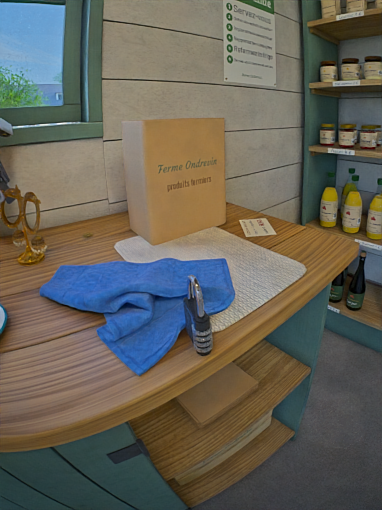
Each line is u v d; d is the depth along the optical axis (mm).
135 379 225
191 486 437
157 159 532
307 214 1347
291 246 542
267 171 1181
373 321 1091
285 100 1222
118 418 185
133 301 315
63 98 666
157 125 524
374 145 1096
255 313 343
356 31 1211
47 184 604
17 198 422
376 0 994
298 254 506
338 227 1273
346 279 1479
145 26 748
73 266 435
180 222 583
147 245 542
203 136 603
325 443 641
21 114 592
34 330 267
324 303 567
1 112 554
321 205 1295
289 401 673
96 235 583
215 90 945
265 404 499
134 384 218
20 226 559
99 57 651
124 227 638
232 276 434
